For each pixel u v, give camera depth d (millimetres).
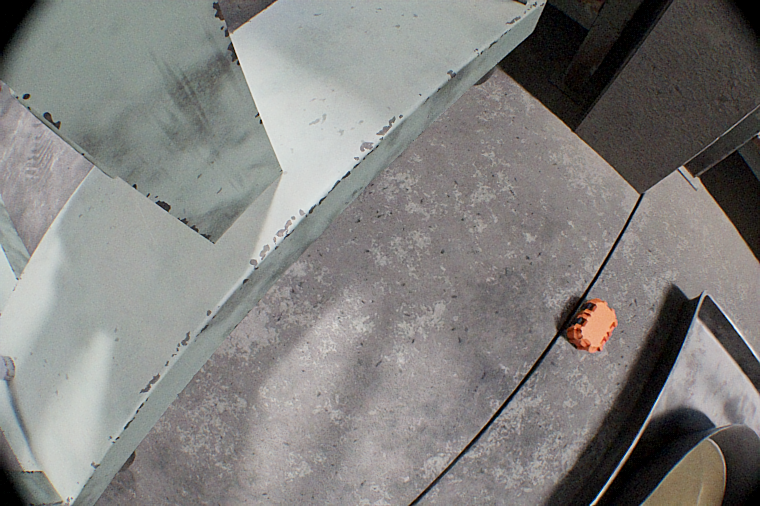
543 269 487
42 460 244
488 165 518
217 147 210
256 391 447
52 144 525
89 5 75
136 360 276
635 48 349
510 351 464
